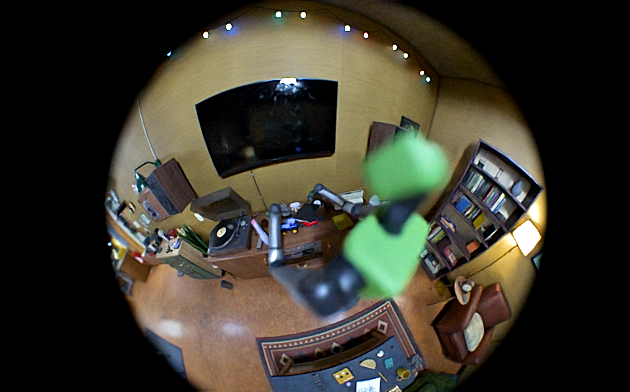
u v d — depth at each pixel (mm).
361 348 554
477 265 505
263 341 601
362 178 1186
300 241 800
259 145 581
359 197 1115
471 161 449
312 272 240
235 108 358
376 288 181
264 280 1178
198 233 825
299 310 957
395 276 165
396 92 559
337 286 189
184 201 428
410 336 580
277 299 1024
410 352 416
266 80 317
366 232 243
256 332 666
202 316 533
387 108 675
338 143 827
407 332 633
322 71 392
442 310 673
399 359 275
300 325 824
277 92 394
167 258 397
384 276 169
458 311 387
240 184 756
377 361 312
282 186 931
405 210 191
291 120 549
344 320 877
